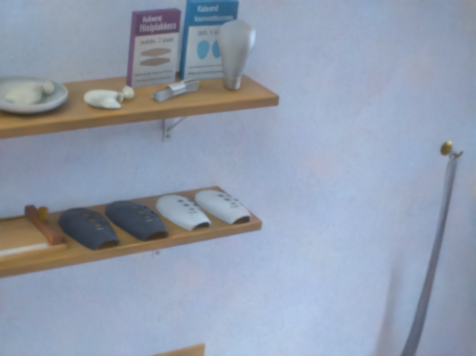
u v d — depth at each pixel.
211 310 1.929
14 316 1.692
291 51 1.778
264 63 1.757
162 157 1.724
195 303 1.900
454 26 1.967
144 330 1.860
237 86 1.605
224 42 1.561
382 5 1.846
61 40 1.533
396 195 2.074
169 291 1.854
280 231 1.940
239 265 1.920
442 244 2.220
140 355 1.880
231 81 1.597
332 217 2.000
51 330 1.746
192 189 1.786
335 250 2.043
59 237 1.523
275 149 1.850
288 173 1.891
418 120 2.019
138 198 1.728
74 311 1.756
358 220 2.043
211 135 1.760
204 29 1.604
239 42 1.554
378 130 1.970
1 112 1.425
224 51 1.570
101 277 1.758
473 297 2.366
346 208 2.011
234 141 1.792
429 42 1.948
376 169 2.011
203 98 1.563
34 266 1.496
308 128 1.872
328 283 2.072
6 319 1.686
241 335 2.000
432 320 2.315
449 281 2.289
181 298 1.876
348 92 1.888
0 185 1.578
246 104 1.585
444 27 1.954
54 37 1.524
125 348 1.853
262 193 1.877
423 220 2.152
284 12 1.735
